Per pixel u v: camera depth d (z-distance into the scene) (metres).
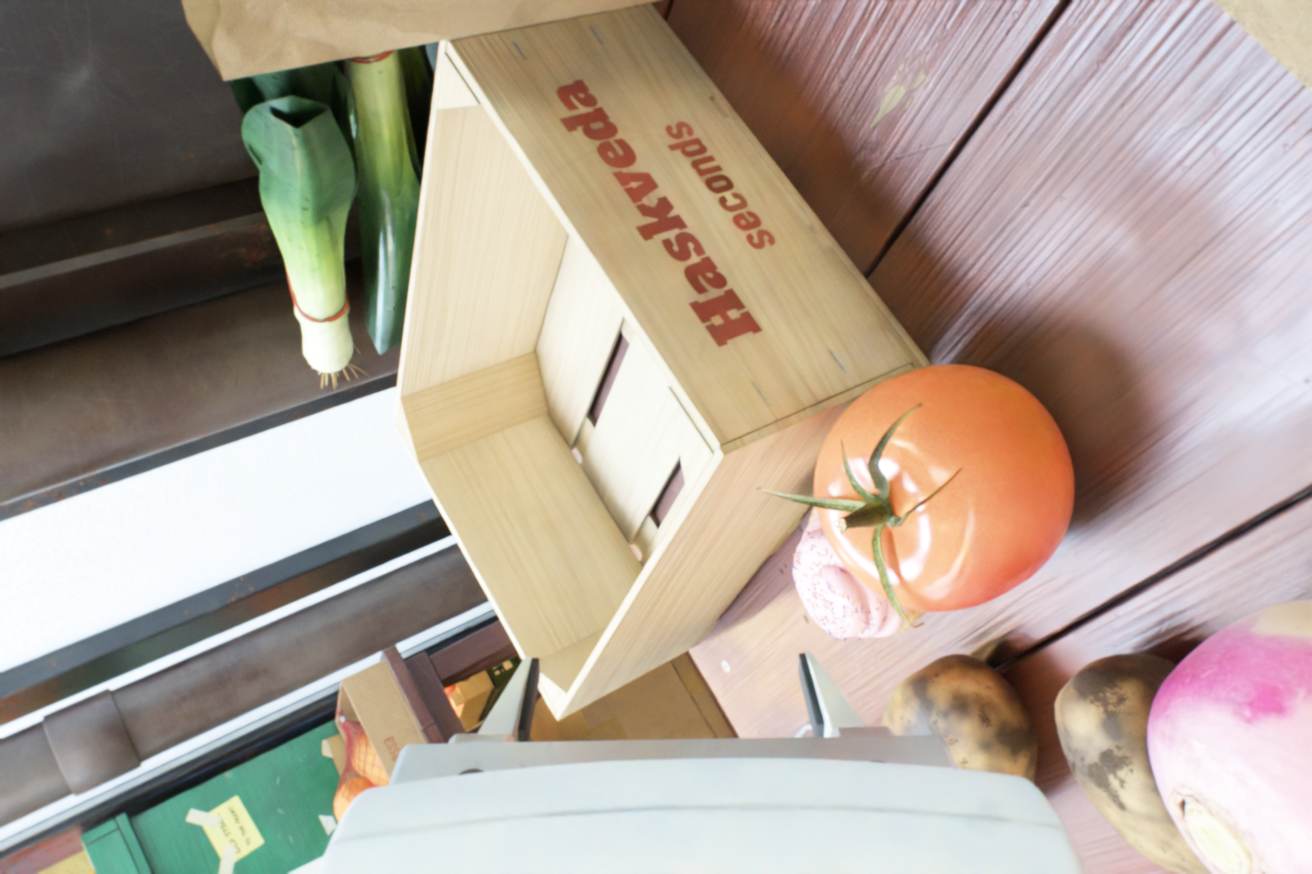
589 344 0.628
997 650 0.441
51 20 0.582
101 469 0.721
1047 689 0.424
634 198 0.416
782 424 0.380
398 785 0.097
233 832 1.795
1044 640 0.449
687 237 0.413
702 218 0.421
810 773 0.094
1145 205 0.320
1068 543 0.390
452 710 1.818
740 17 0.437
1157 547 0.358
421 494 1.408
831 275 0.425
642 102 0.446
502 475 0.675
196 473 1.057
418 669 1.834
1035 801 0.093
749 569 0.552
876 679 0.519
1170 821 0.335
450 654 1.858
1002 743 0.406
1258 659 0.275
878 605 0.418
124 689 1.220
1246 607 0.338
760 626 0.593
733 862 0.084
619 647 0.536
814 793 0.091
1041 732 0.436
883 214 0.409
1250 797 0.266
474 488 0.665
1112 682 0.349
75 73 0.617
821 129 0.421
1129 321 0.338
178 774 1.789
